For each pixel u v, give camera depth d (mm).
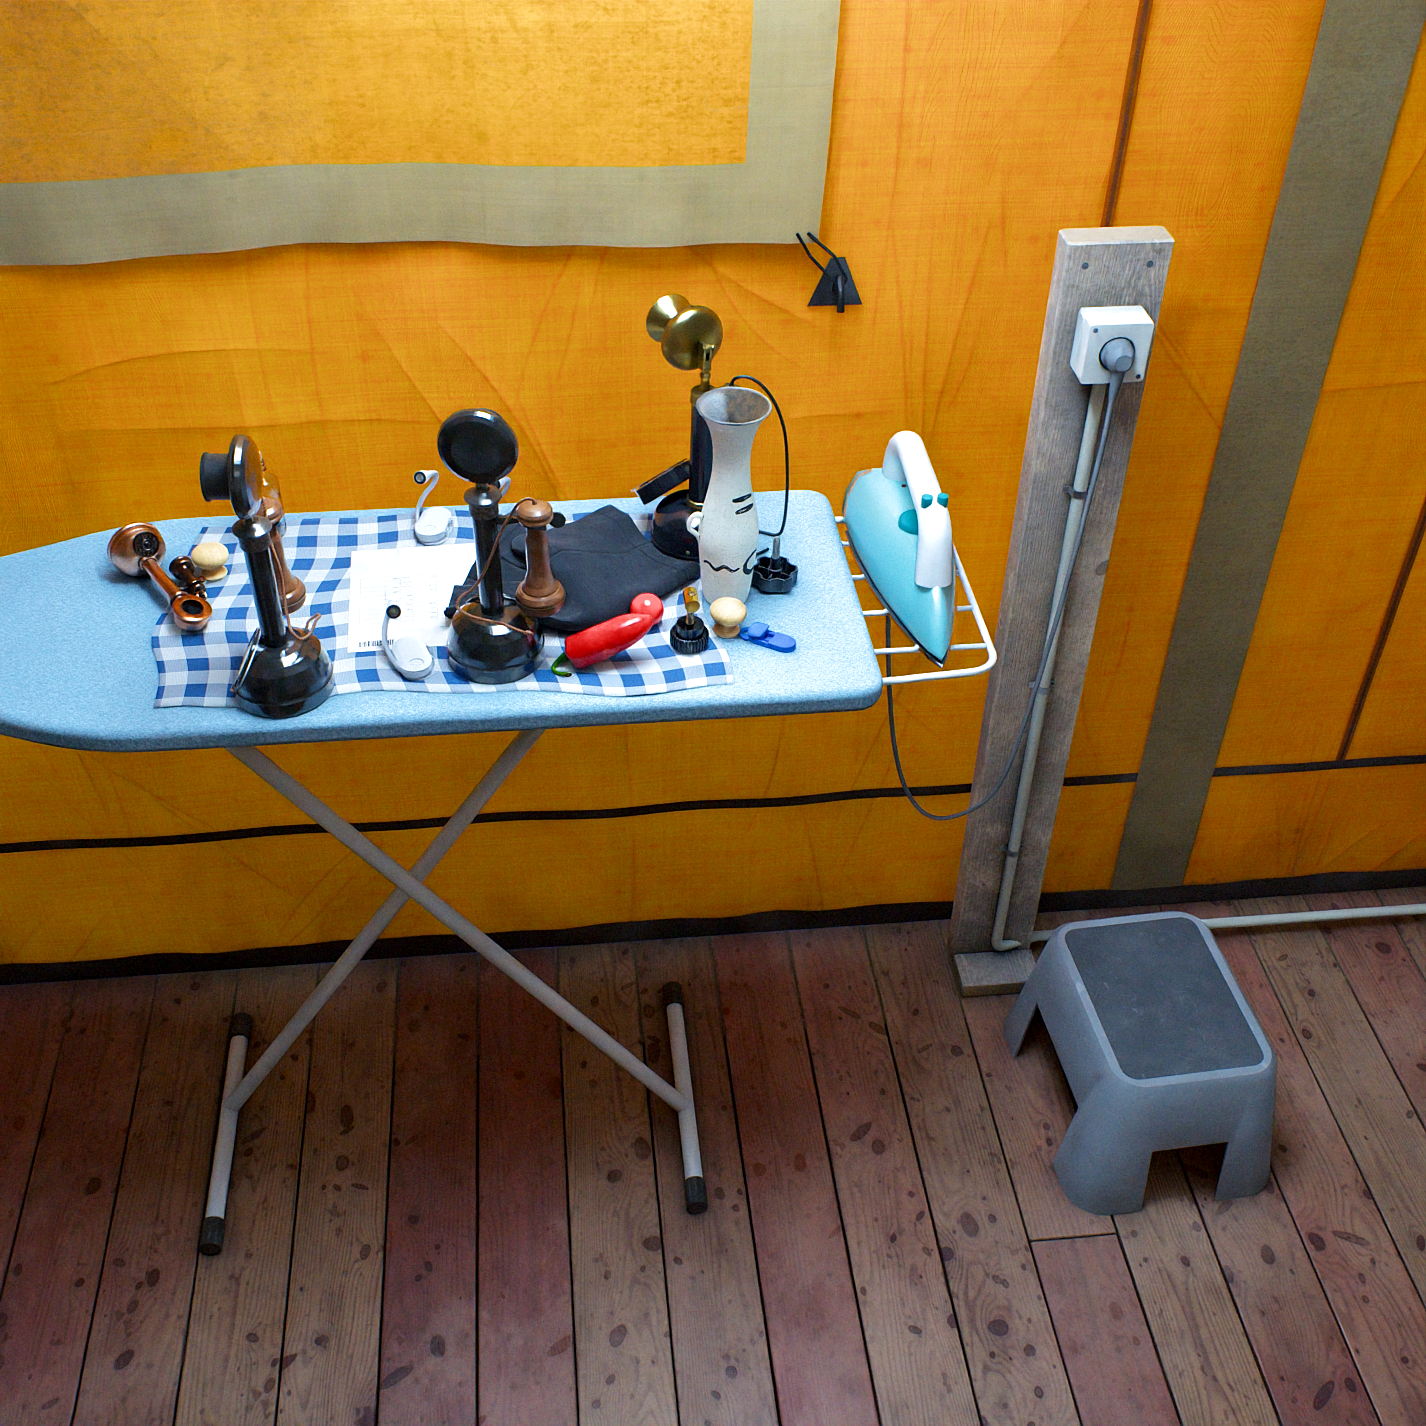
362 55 1637
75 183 1687
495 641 1598
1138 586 2201
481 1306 2071
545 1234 2151
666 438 1982
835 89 1728
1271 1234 2166
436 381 1898
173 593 1685
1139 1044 2124
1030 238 1858
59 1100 2301
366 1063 2358
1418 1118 2318
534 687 1618
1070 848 2517
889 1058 2378
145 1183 2200
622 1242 2143
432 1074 2345
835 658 1663
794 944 2544
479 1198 2191
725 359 1918
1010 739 2225
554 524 1563
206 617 1667
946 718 2315
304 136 1685
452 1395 1981
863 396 1970
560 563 1696
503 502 2008
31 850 2291
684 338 1664
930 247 1856
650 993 2465
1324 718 2395
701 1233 2155
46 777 2210
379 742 2227
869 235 1838
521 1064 2361
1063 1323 2065
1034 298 1909
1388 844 2585
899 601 1725
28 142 1659
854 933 2563
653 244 1790
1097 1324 2064
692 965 2508
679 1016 2401
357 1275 2102
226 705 1590
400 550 1797
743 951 2531
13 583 1741
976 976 2462
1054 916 2597
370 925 2066
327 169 1710
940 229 1843
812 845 2454
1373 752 2452
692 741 2291
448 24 1629
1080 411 1903
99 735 1564
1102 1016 2159
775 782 2353
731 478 1626
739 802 2371
